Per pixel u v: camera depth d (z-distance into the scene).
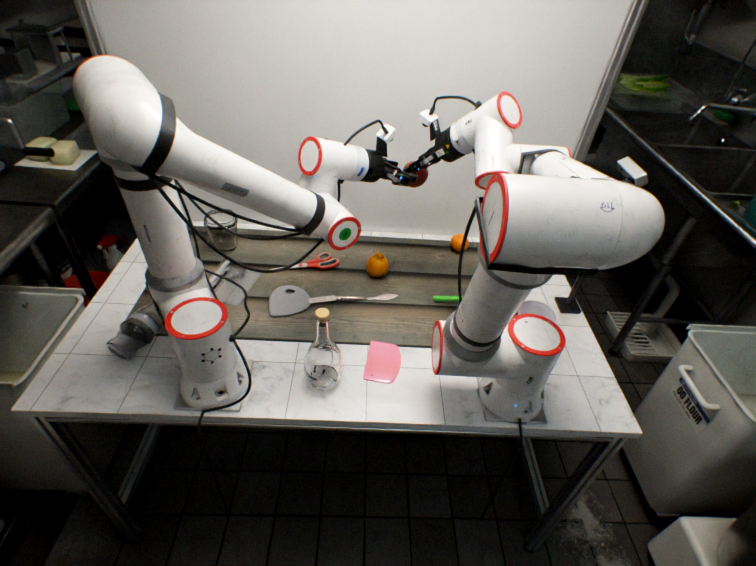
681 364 1.431
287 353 1.109
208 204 0.723
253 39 1.155
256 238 0.932
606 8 1.112
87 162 1.492
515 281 0.607
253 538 1.502
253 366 1.072
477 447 1.810
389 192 1.445
